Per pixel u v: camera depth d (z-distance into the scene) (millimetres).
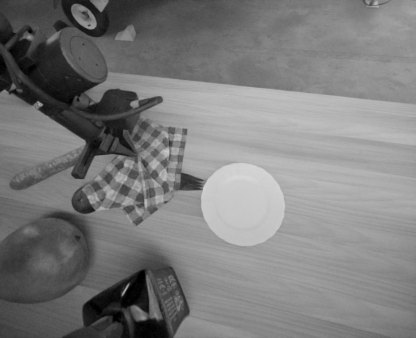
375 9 2102
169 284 316
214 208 430
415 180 440
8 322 375
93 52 250
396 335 335
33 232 334
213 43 2027
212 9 2269
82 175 302
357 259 384
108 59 2019
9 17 2447
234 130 520
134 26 2223
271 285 374
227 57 1930
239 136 512
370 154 471
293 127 514
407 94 1629
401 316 345
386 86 1675
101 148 318
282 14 2157
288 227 415
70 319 371
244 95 567
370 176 449
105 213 449
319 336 340
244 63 1883
